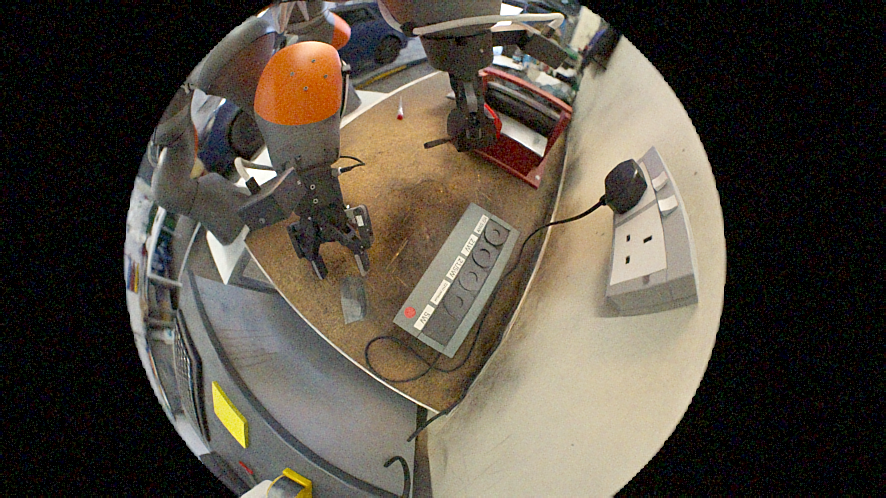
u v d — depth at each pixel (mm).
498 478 79
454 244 282
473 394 263
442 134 431
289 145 144
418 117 454
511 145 333
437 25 57
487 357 288
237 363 136
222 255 396
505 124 323
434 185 383
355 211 225
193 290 129
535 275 335
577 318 158
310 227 228
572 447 55
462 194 378
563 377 125
